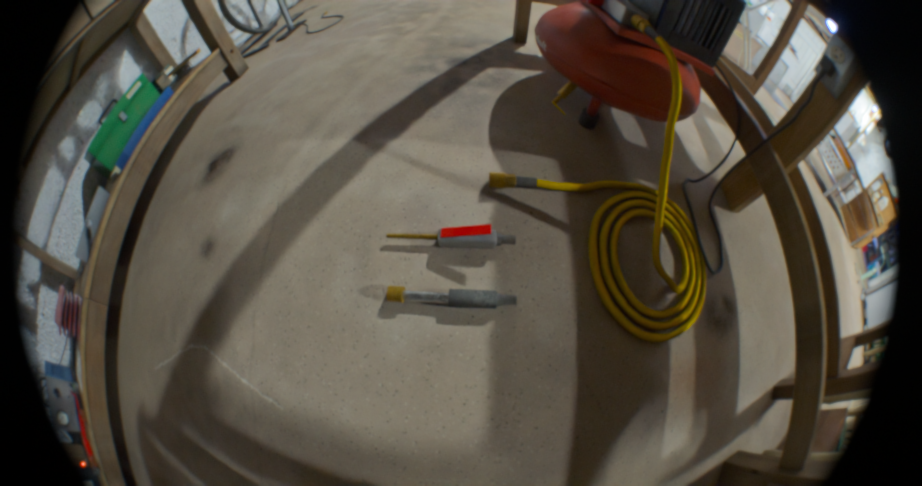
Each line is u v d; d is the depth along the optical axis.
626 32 0.242
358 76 0.557
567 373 0.282
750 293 0.282
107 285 0.232
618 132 0.442
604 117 0.460
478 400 0.277
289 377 0.288
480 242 0.335
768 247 0.313
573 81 0.366
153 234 0.416
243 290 0.342
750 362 0.226
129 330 0.290
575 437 0.244
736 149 0.442
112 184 0.287
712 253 0.326
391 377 0.292
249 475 0.206
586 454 0.231
